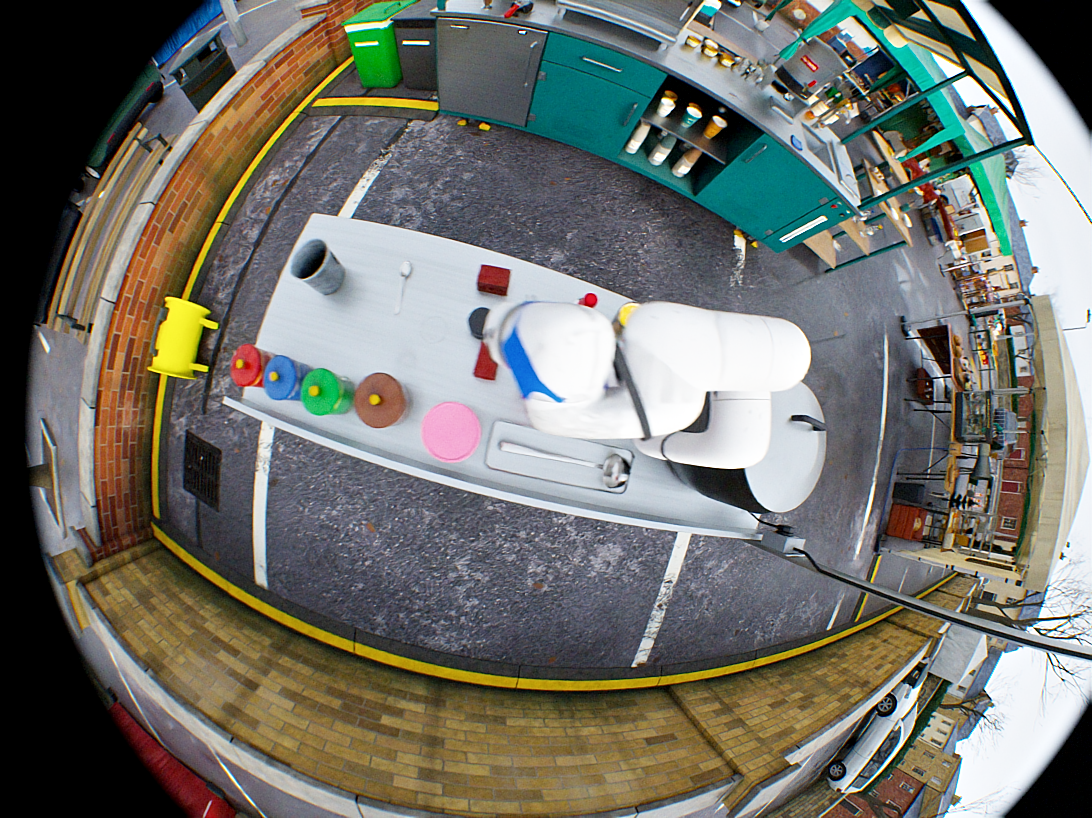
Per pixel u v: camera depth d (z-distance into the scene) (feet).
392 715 3.184
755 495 1.904
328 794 1.073
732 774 3.128
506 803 2.236
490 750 3.261
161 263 1.760
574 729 4.277
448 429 2.050
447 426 2.048
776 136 3.403
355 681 3.493
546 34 2.439
